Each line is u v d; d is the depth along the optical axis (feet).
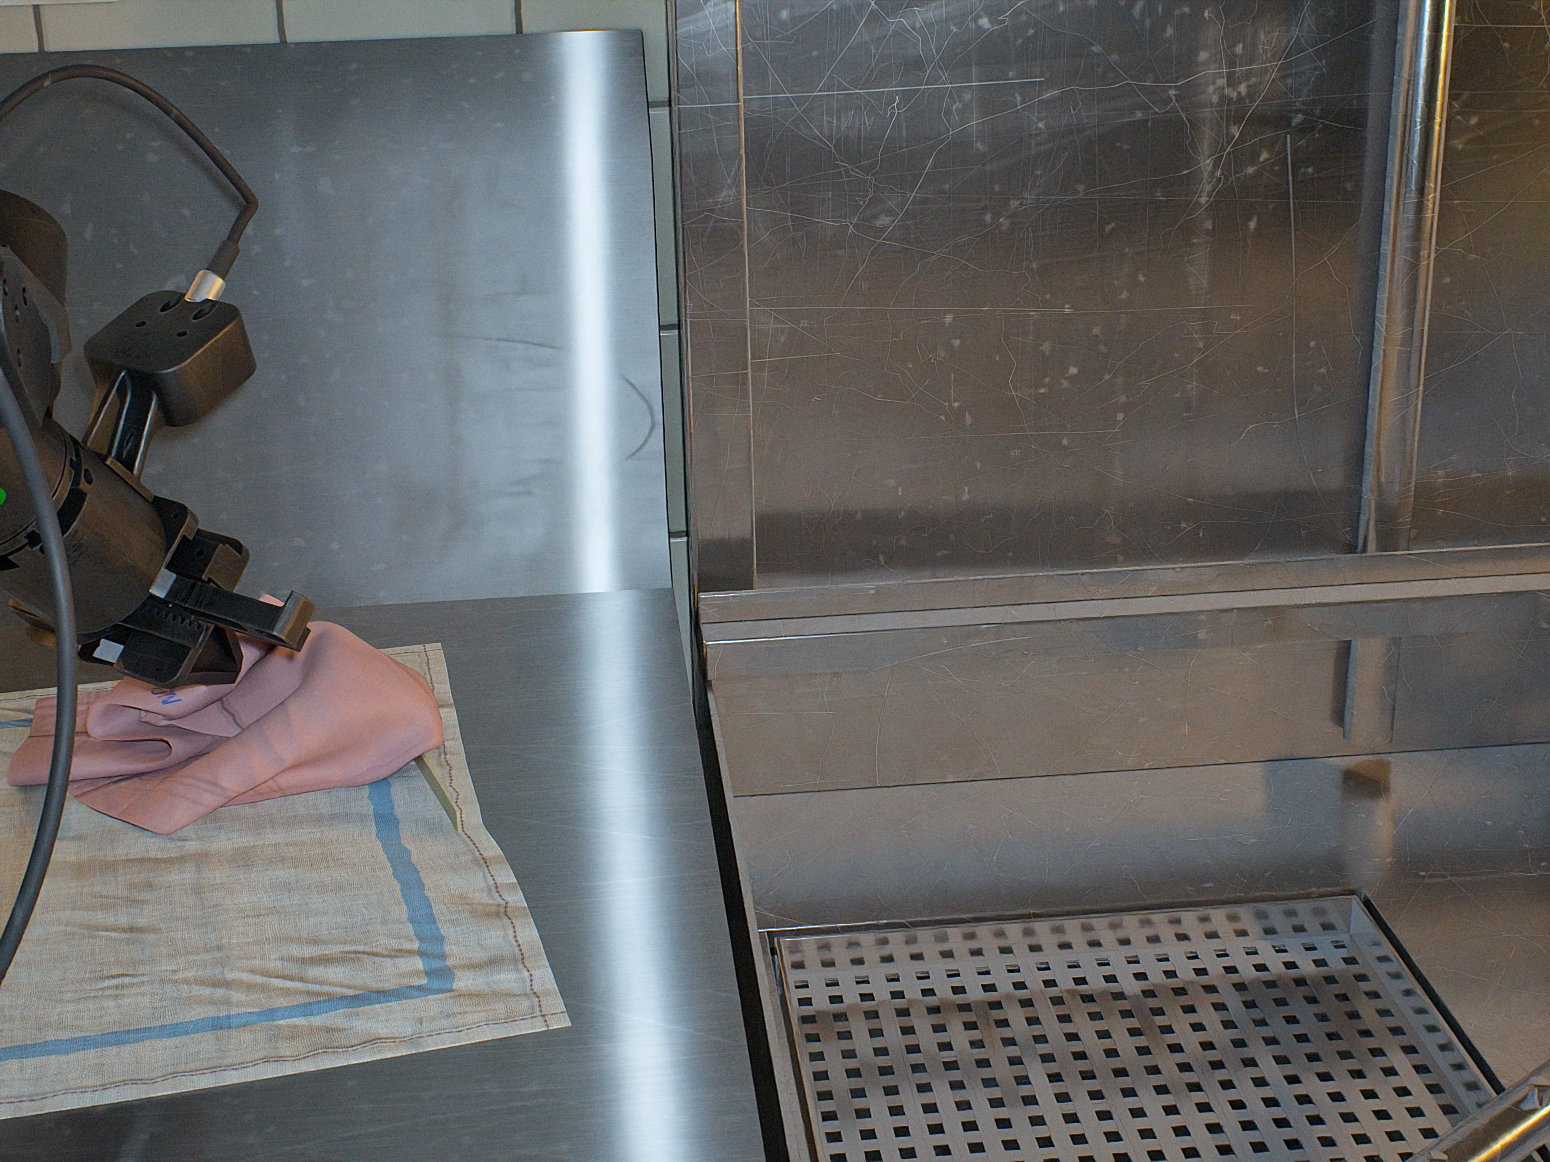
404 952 2.399
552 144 3.237
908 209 3.253
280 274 3.245
